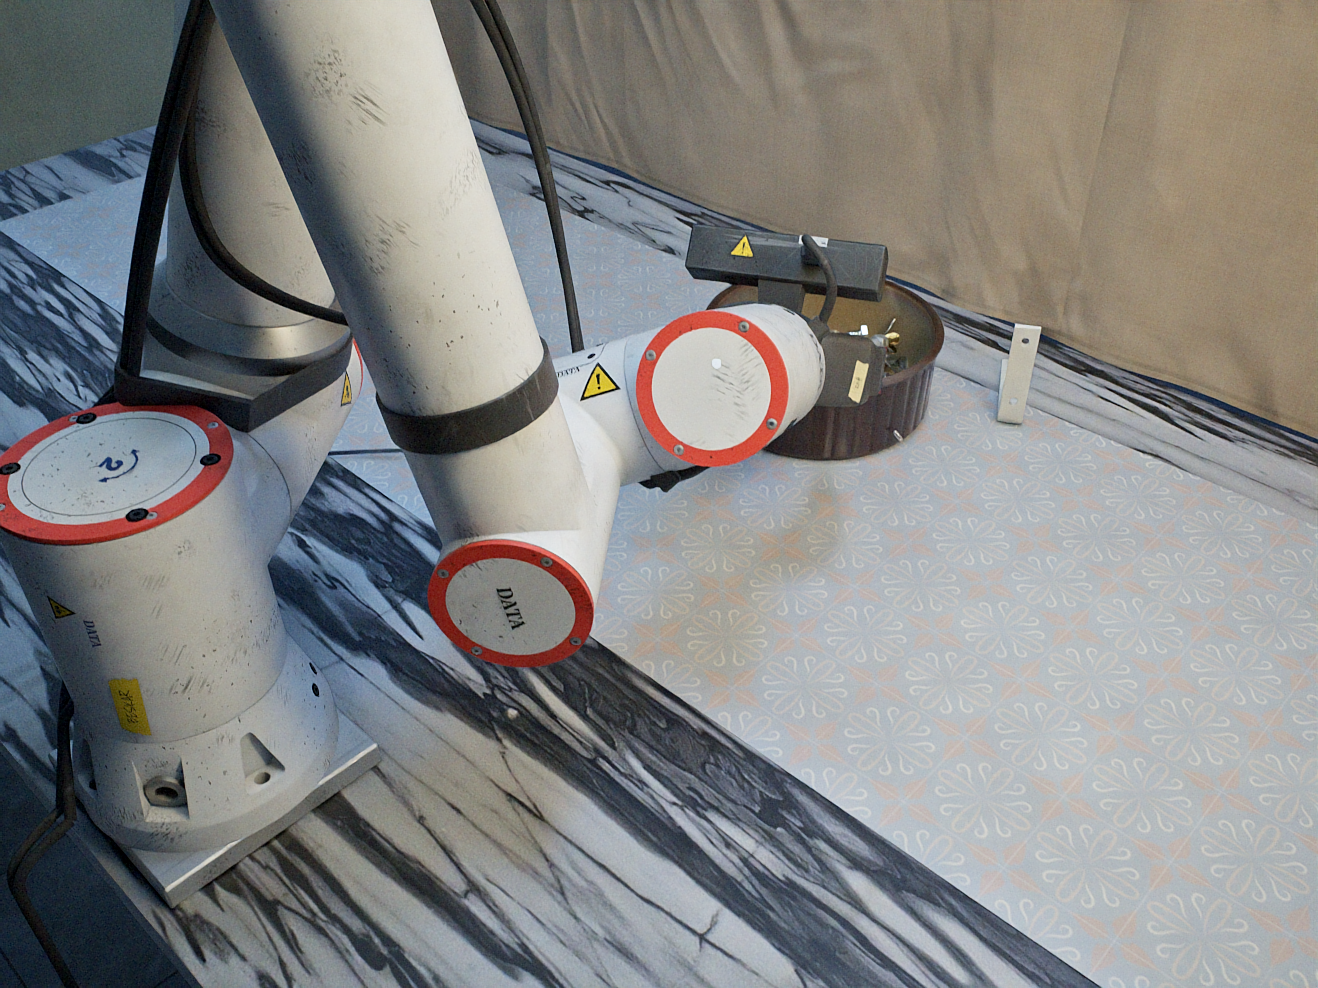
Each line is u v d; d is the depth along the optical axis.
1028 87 1.033
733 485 0.958
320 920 0.656
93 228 1.336
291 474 0.681
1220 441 1.001
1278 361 0.996
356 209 0.460
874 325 1.089
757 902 0.663
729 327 0.606
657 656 0.810
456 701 0.781
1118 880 0.671
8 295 1.218
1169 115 0.959
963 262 1.156
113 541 0.559
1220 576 0.868
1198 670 0.796
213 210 0.615
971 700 0.777
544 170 0.677
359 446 1.004
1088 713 0.767
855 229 1.235
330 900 0.666
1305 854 0.683
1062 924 0.650
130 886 0.674
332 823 0.707
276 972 0.633
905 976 0.628
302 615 0.846
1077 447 0.995
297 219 0.626
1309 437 2.386
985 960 0.635
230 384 0.666
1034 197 1.080
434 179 0.463
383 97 0.440
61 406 1.057
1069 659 0.805
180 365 0.664
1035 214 1.088
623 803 0.716
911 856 0.685
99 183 1.434
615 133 1.428
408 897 0.667
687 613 0.843
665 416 0.623
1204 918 0.652
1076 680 0.790
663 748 0.749
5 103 2.335
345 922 0.655
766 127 1.257
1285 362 0.992
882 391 0.945
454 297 0.488
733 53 1.240
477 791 0.724
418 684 0.793
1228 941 0.641
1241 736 0.751
